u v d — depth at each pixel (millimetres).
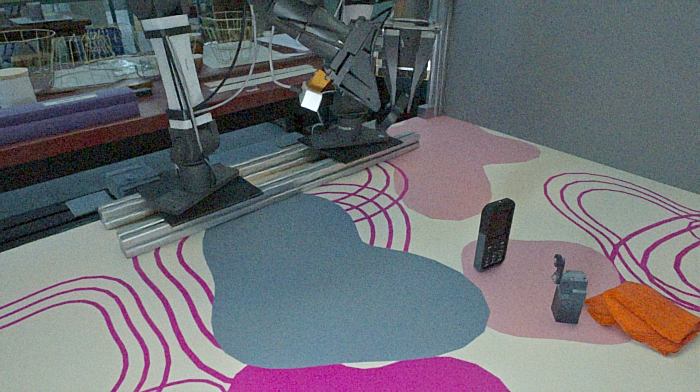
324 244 873
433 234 898
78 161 1468
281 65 2029
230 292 756
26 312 720
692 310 708
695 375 603
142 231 845
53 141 1312
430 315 705
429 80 1459
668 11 965
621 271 793
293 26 606
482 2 1281
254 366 624
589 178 1100
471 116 1428
